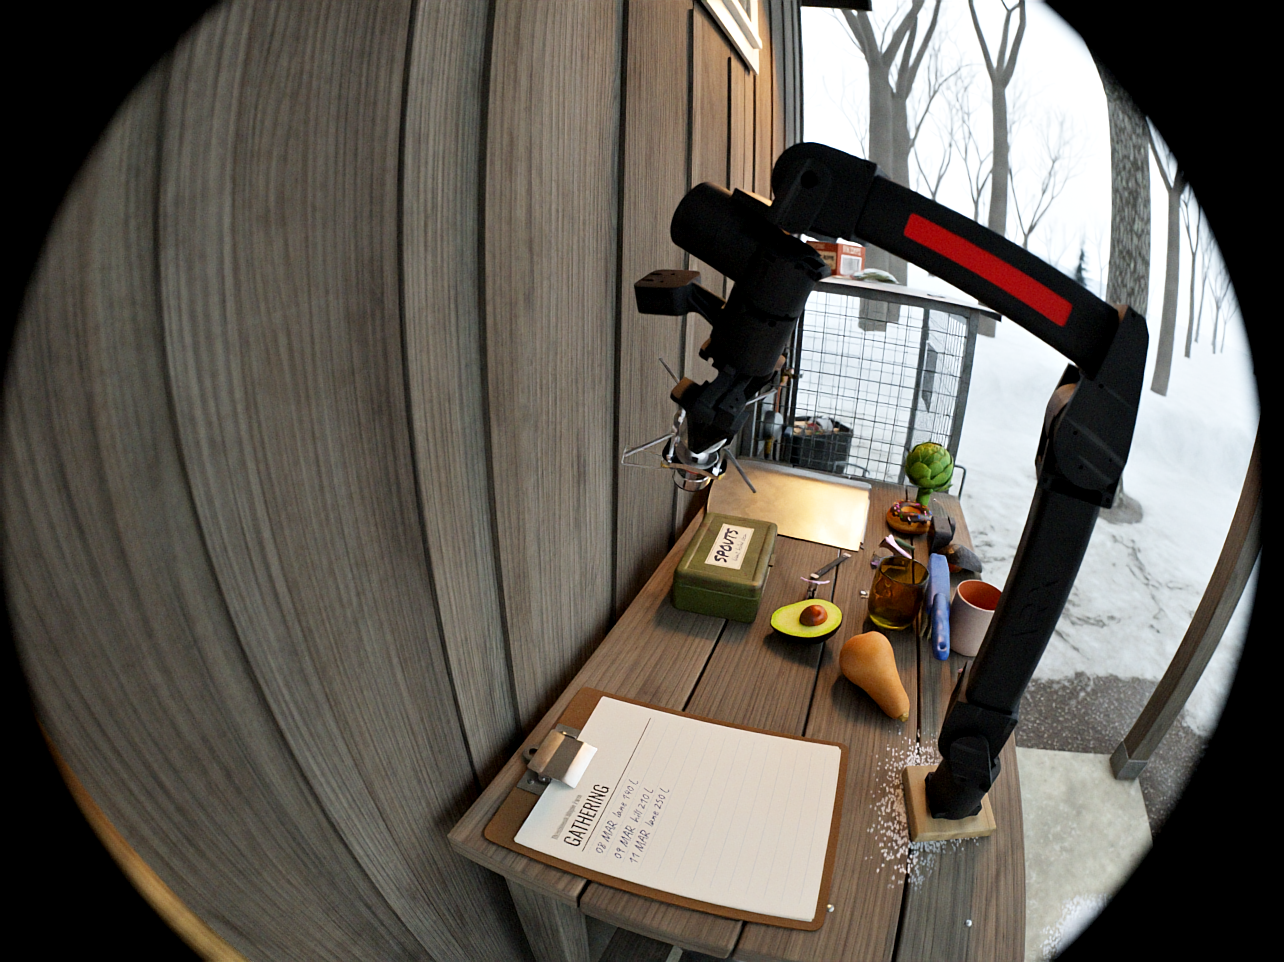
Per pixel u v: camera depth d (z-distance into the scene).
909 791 0.444
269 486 0.264
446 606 0.438
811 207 0.330
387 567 0.367
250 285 0.226
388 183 0.292
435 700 0.438
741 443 1.460
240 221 0.208
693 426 0.481
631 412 0.717
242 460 0.238
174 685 0.208
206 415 0.213
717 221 0.382
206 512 0.221
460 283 0.383
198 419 0.209
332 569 0.318
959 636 0.640
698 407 0.410
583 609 0.703
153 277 0.171
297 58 0.196
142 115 0.132
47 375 0.130
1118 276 2.573
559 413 0.560
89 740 0.152
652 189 0.664
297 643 0.287
